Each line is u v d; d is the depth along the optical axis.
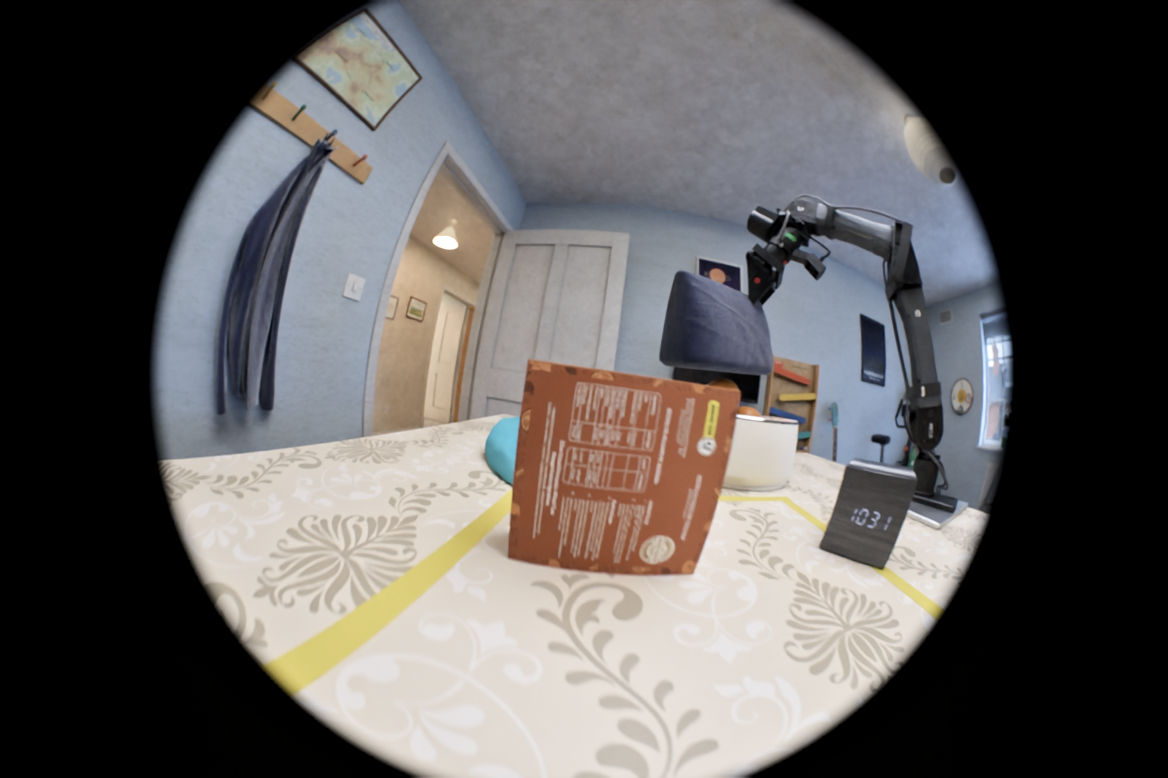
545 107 0.928
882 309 1.384
